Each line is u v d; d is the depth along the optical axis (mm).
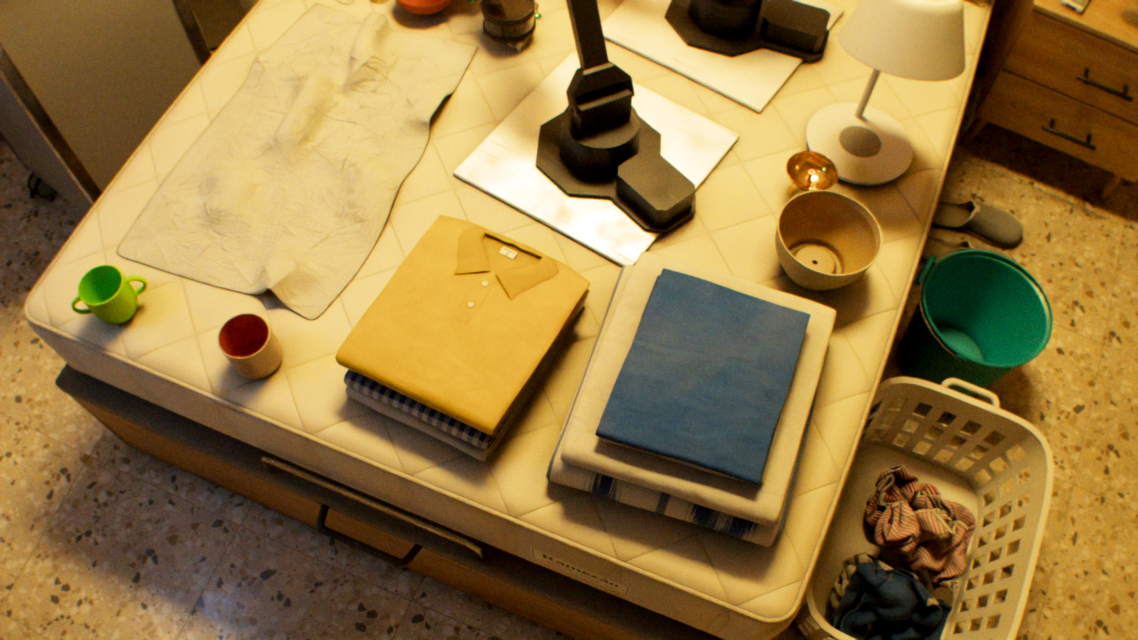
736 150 1554
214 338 1424
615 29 1642
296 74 1587
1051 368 2050
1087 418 2007
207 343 1421
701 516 1269
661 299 1283
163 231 1492
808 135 1546
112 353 1427
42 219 2193
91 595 1858
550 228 1494
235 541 1901
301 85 1559
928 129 1579
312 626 1841
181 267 1467
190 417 1560
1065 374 2045
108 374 1526
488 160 1532
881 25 1238
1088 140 1996
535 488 1339
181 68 1834
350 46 1635
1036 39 1839
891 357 2056
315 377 1400
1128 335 2085
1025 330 1882
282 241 1468
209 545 1898
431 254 1354
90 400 1642
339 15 1664
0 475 1950
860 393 1399
